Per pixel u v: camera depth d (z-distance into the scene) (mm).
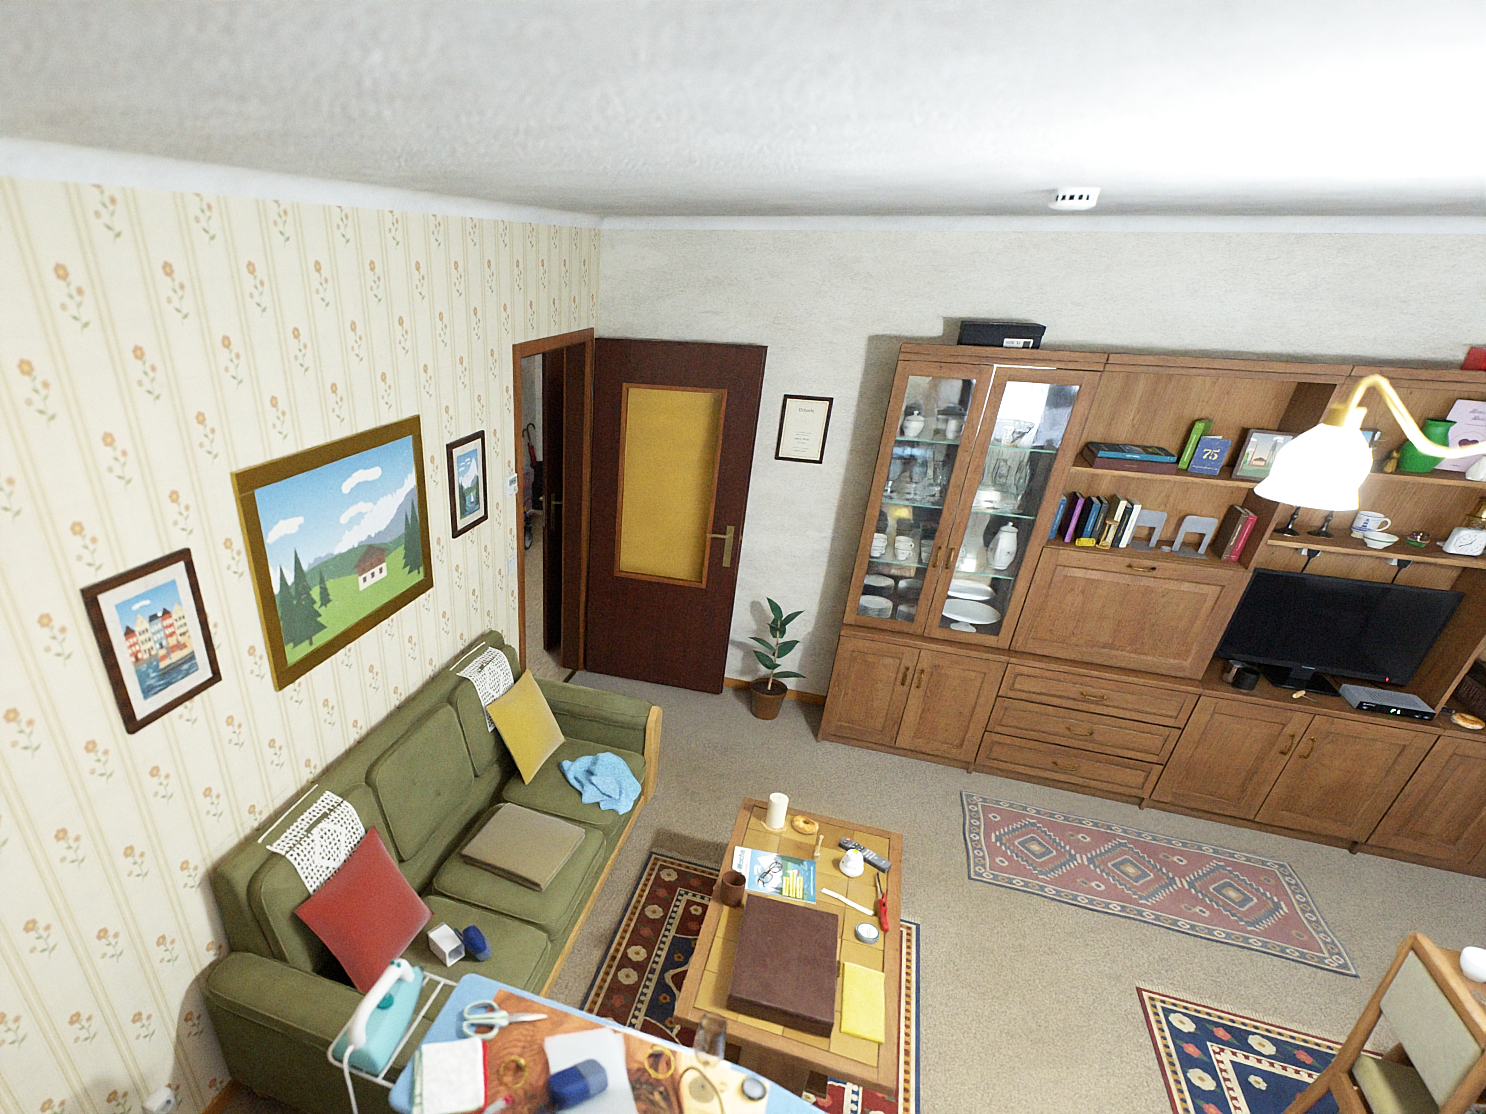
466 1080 1603
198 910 2206
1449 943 3144
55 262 1487
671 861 3499
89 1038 1936
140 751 1905
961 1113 2494
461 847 2957
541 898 2713
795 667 4697
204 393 1870
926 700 4018
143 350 1697
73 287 1528
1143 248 3223
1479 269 2898
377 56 743
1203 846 3628
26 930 1714
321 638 2465
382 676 2865
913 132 1147
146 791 1947
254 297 1954
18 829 1648
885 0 559
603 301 4123
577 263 3766
